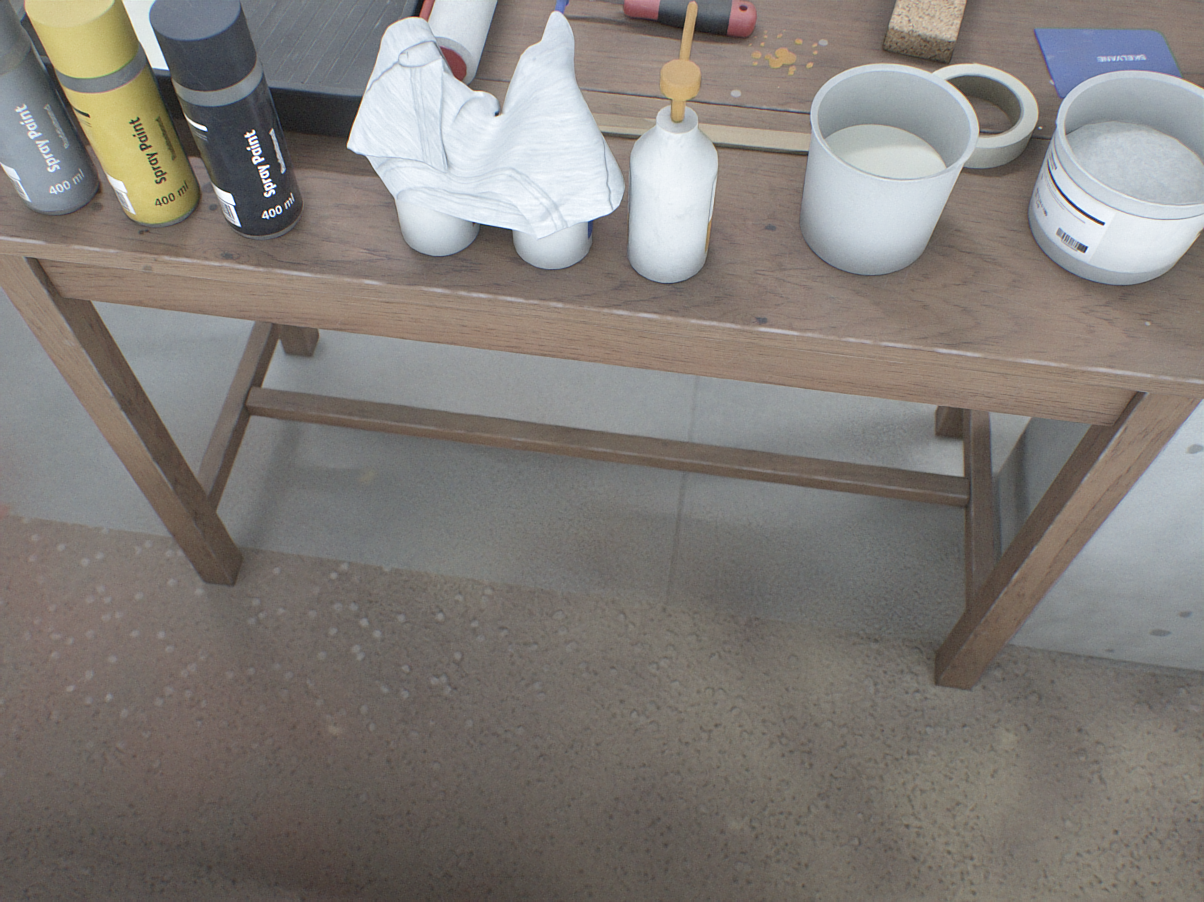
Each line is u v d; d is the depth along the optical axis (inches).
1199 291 37.06
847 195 34.51
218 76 32.29
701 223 35.11
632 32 43.31
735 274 37.35
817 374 40.34
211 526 60.00
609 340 40.45
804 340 36.39
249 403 63.24
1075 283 37.21
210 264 37.61
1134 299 36.88
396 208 37.29
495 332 41.04
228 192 36.10
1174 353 35.79
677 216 34.34
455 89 31.65
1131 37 43.08
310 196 39.03
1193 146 36.99
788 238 38.14
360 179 39.44
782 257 37.72
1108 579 54.69
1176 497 47.92
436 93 31.54
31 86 34.63
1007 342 35.99
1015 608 52.32
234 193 36.06
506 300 36.91
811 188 36.01
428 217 35.97
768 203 38.94
